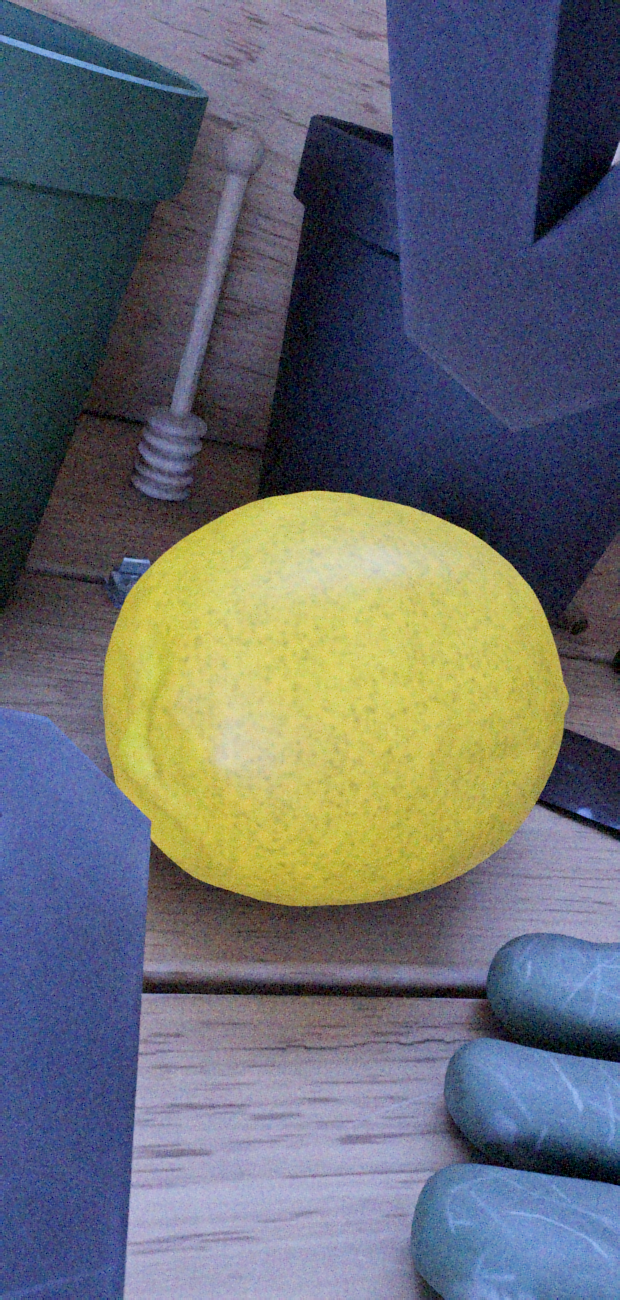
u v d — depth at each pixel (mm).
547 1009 181
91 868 57
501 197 53
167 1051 166
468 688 170
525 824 252
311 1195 153
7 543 237
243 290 389
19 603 267
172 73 238
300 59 354
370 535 176
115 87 177
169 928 188
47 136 173
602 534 294
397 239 246
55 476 248
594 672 341
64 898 51
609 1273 134
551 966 185
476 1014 194
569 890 235
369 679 162
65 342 210
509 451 263
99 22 335
